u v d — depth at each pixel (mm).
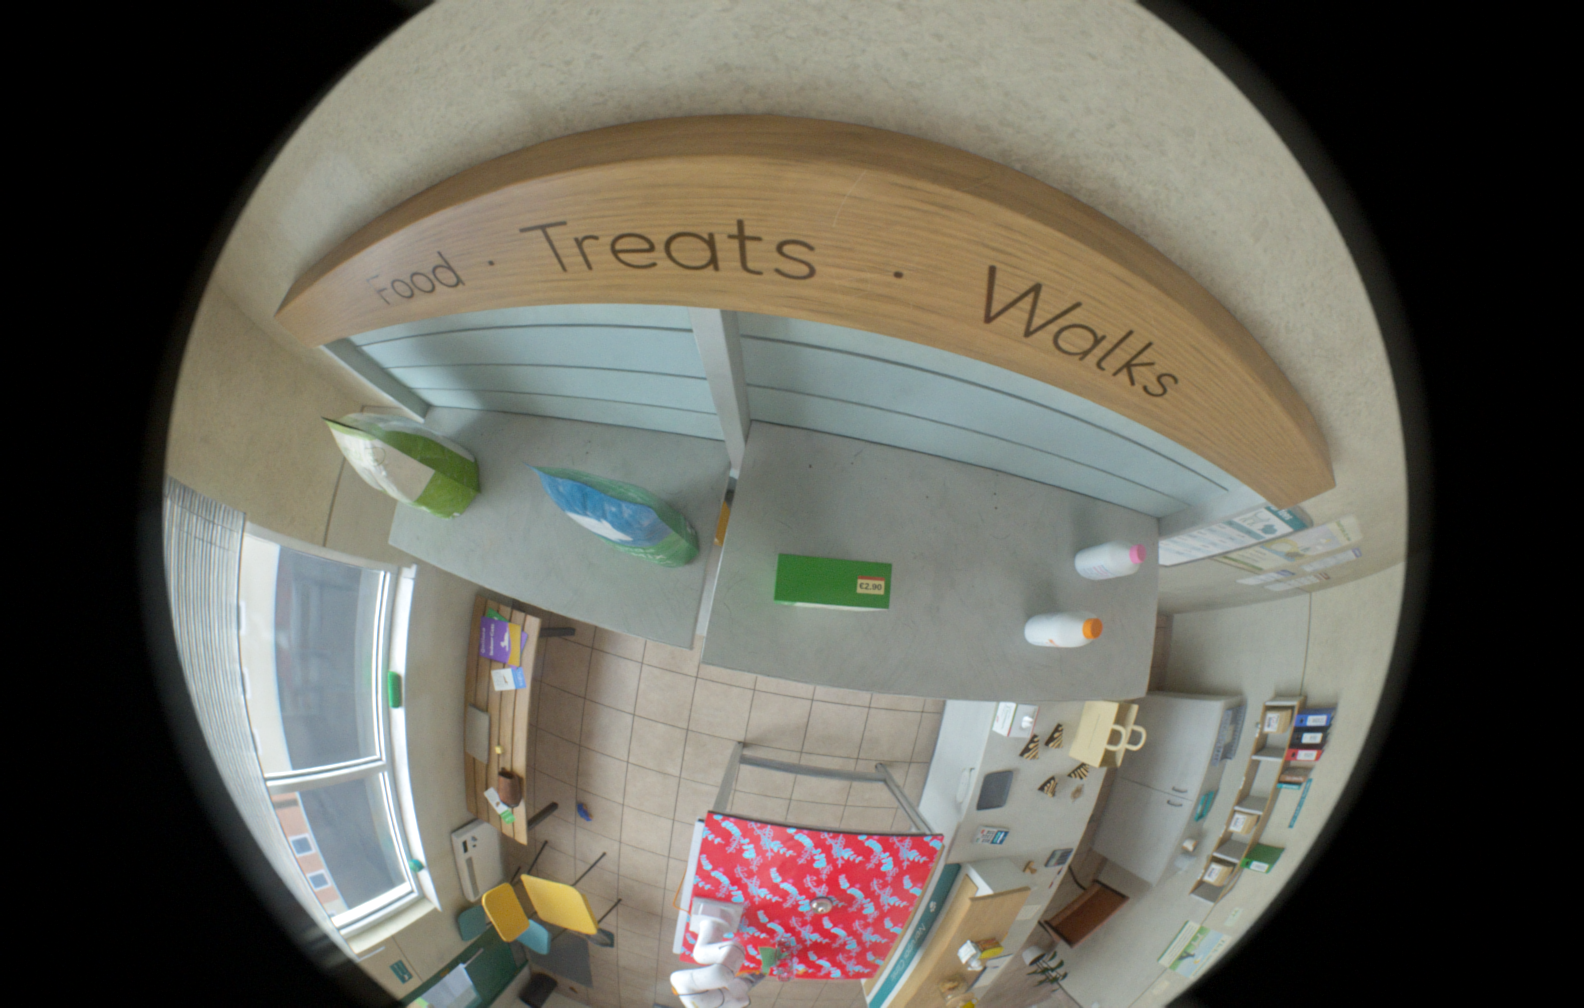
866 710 1995
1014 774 1223
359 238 171
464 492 612
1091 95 81
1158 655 2029
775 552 550
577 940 1460
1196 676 1601
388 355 467
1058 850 1095
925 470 580
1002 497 573
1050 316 211
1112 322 190
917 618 532
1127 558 448
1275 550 518
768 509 563
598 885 1650
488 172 165
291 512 543
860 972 866
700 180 170
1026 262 178
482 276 243
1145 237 161
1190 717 1338
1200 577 958
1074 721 1266
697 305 284
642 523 406
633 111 164
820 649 522
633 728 1943
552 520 655
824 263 225
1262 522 423
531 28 63
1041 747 1246
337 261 166
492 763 1442
